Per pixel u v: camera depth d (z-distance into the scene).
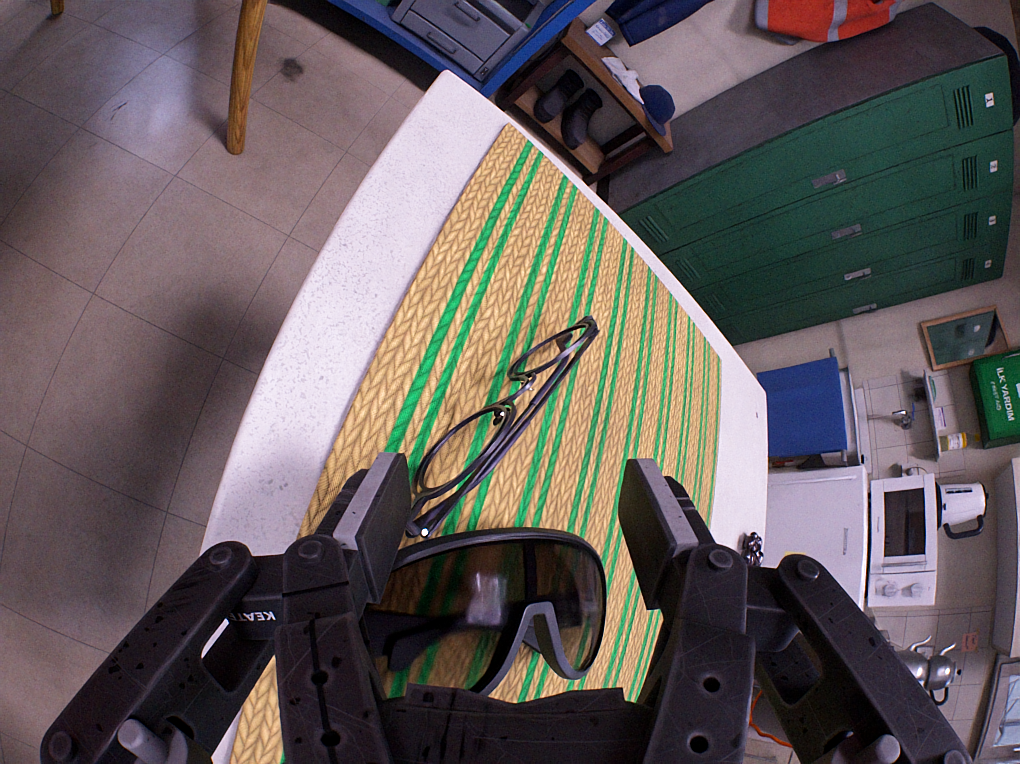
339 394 0.149
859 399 1.431
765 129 1.018
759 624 0.059
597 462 0.232
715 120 1.234
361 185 0.171
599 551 0.220
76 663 0.353
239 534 0.115
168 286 0.627
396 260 0.175
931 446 1.077
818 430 1.252
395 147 0.185
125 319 0.562
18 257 0.393
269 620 0.062
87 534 0.449
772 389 1.471
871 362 1.437
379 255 0.170
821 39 0.789
